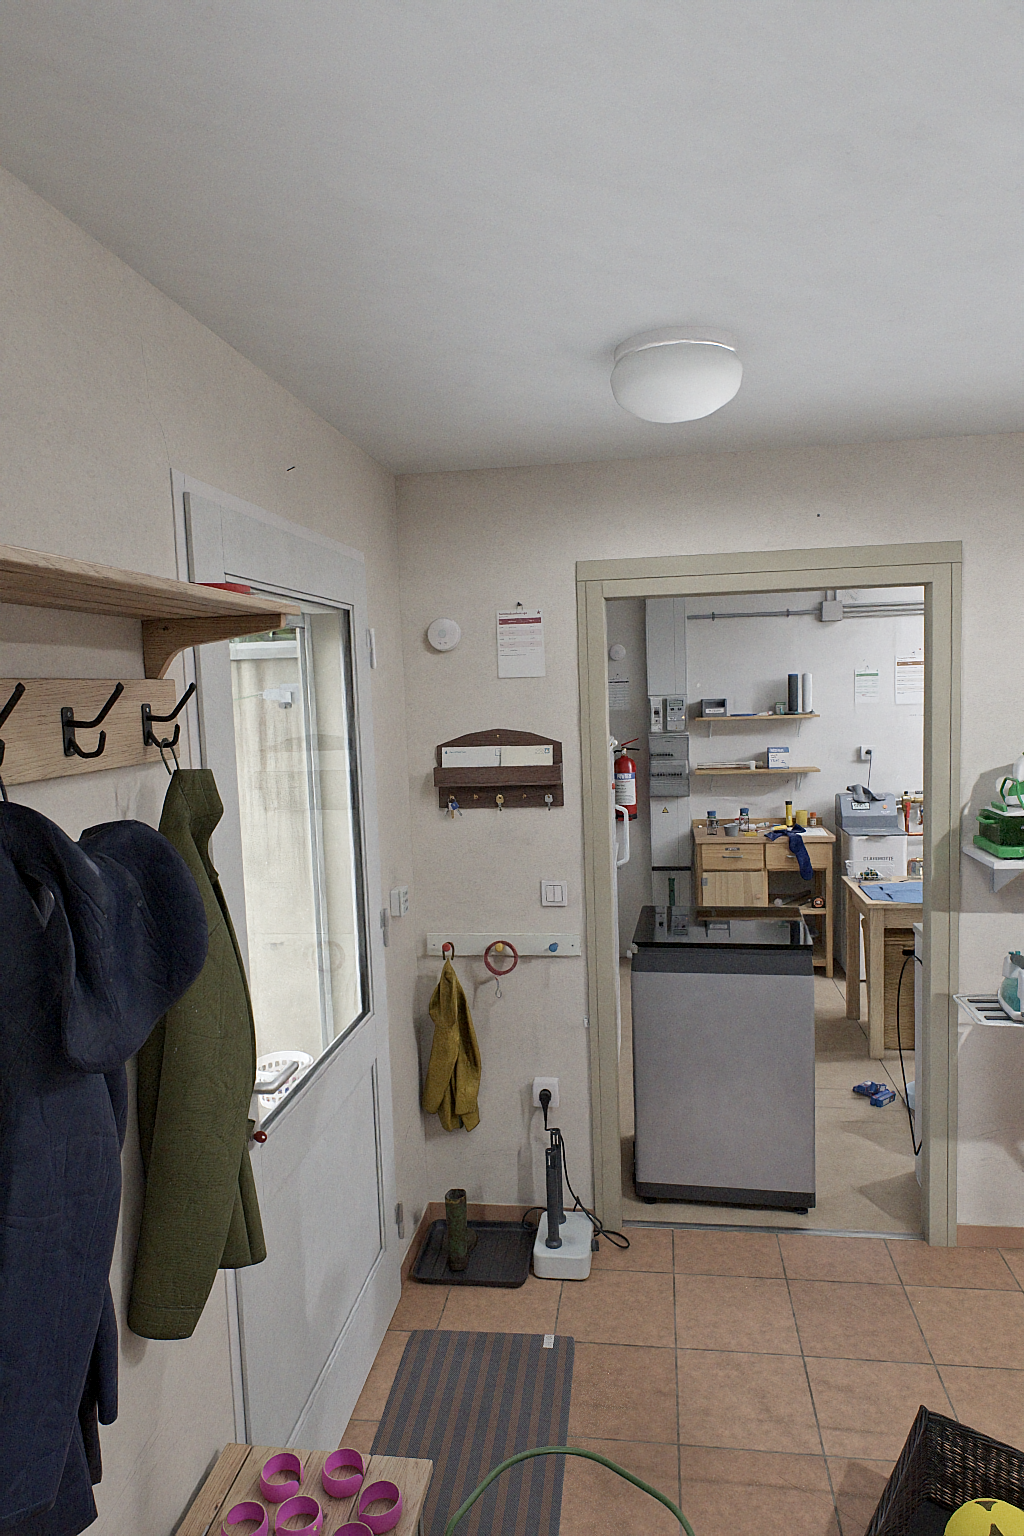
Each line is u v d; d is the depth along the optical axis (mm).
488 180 1277
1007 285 1687
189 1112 1410
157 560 1558
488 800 3042
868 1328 2620
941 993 2907
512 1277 2889
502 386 2154
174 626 1495
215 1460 1689
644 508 2900
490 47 1012
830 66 1063
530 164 1242
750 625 5948
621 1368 2500
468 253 1490
